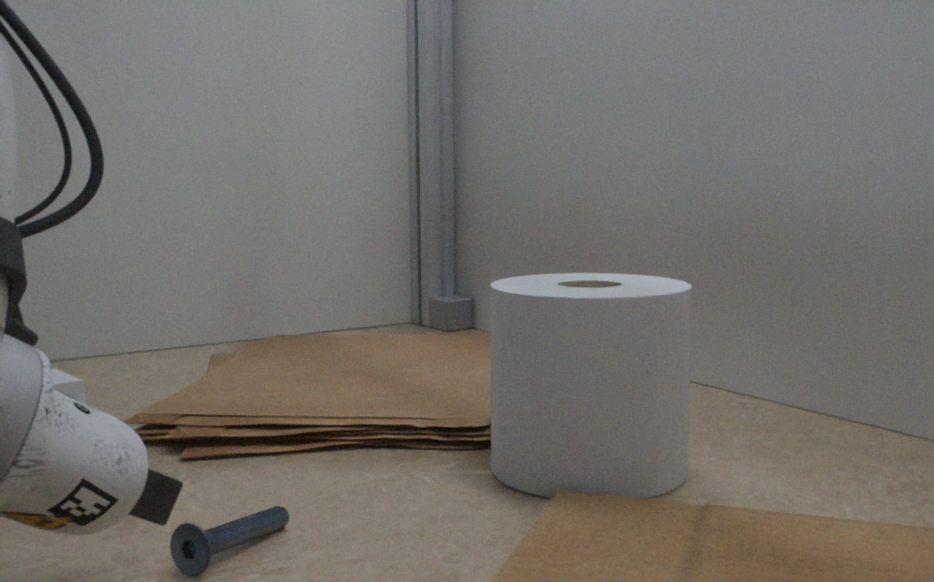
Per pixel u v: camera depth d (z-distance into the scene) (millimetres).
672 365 511
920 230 611
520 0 961
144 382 805
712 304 767
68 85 390
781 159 700
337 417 631
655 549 419
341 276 1064
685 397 528
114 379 817
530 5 947
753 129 720
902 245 622
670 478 518
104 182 912
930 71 598
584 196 895
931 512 485
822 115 667
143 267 940
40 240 884
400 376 755
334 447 608
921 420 619
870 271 643
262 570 419
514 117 983
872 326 645
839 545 422
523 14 958
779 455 585
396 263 1103
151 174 936
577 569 399
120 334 933
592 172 883
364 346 891
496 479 542
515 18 970
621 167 848
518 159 982
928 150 603
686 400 530
